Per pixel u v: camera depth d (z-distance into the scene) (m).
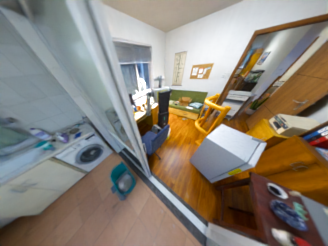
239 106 1.966
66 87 0.792
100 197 1.183
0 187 0.721
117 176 1.366
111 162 1.641
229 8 1.443
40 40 0.590
